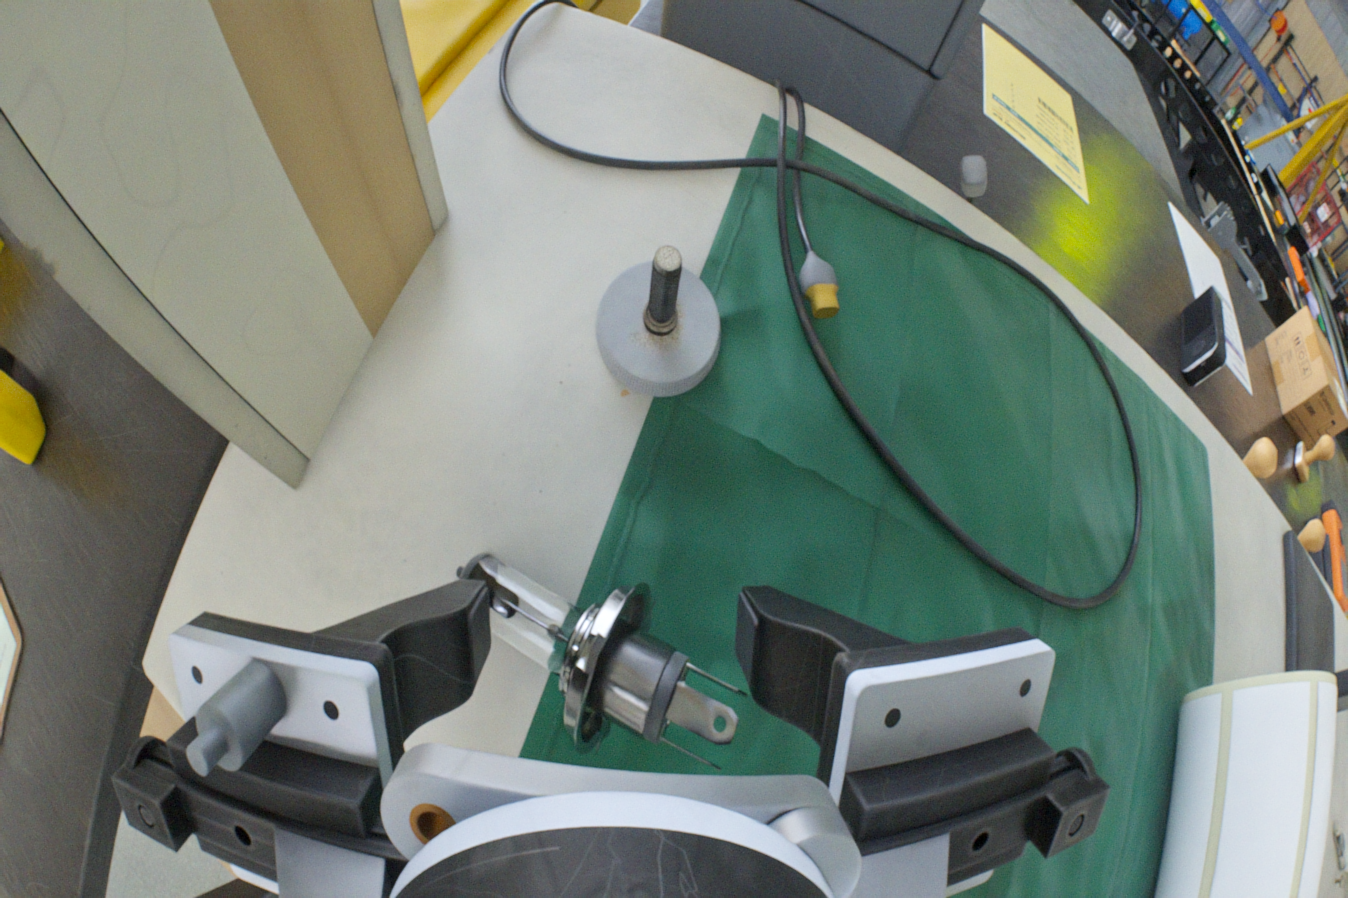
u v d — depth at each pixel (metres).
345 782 0.061
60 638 0.194
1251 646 0.183
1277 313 1.448
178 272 0.087
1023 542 0.184
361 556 0.156
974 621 0.171
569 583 0.162
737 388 0.189
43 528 0.211
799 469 0.182
